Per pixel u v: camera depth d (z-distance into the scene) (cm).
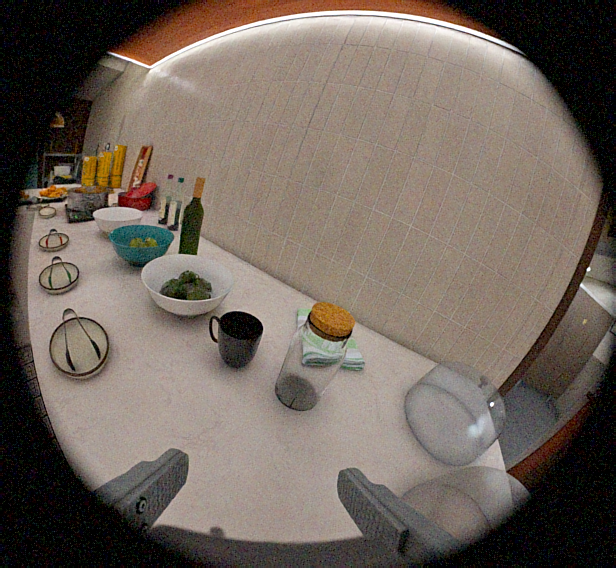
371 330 72.7
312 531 15.8
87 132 211.6
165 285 42.6
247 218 83.9
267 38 58.2
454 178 51.2
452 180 51.6
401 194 59.4
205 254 81.2
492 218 48.9
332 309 33.5
